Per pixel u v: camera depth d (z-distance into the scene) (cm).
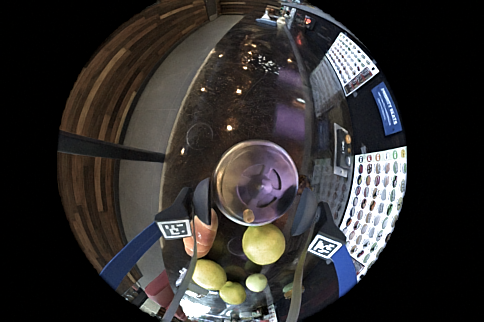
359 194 13.5
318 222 5.3
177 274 18.2
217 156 19.9
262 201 7.7
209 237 15.0
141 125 100.5
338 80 19.7
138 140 99.3
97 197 54.2
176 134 20.6
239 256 18.3
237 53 21.6
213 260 18.4
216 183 8.3
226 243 18.7
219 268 14.7
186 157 20.2
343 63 12.4
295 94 20.0
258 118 20.0
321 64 20.4
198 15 72.7
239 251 18.4
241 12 108.5
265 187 7.4
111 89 50.0
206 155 20.0
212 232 15.4
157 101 101.4
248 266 17.9
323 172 18.6
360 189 13.6
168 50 100.9
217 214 19.2
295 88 20.1
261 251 11.7
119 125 86.8
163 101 100.7
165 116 98.9
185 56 106.2
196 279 11.4
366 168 12.6
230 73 21.1
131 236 92.4
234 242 18.6
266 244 12.1
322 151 18.9
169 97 100.6
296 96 19.9
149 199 94.0
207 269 13.5
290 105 19.9
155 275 85.3
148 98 103.1
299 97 19.9
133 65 61.5
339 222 17.1
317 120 19.4
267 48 21.5
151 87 104.7
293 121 19.6
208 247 14.9
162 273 26.0
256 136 19.8
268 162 7.6
